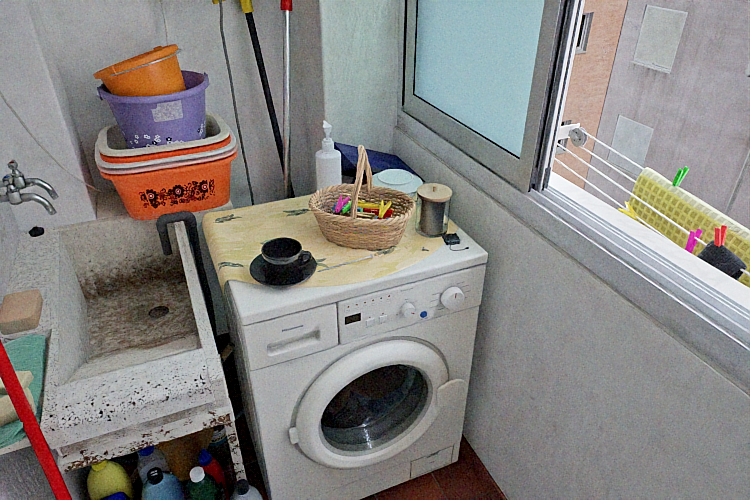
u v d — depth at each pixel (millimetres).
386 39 1619
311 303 1154
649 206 1211
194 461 1645
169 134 1461
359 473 1555
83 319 1531
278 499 1466
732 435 843
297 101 1844
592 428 1158
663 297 921
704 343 866
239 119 1797
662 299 924
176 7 1561
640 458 1043
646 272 966
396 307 1264
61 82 1524
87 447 1039
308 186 2027
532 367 1322
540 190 1222
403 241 1336
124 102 1379
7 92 1338
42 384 1059
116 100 1384
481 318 1507
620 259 1007
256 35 1632
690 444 923
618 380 1052
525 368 1353
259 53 1653
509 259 1314
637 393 1013
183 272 1746
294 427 1332
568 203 1162
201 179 1550
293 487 1465
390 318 1275
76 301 1494
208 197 1594
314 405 1279
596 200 1273
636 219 1381
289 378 1252
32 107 1376
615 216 1208
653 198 1317
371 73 1655
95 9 1486
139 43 1569
